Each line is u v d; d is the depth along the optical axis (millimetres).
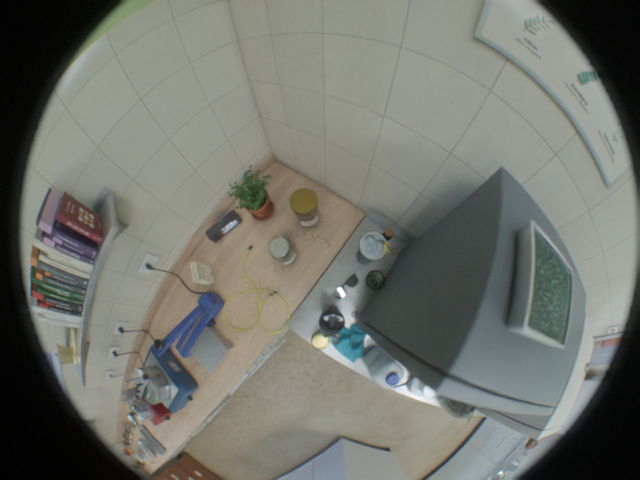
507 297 142
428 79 243
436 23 122
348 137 543
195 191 652
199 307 585
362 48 255
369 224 850
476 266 194
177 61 233
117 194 302
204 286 729
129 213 379
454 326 166
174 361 525
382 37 209
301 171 943
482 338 128
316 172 859
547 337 81
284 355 1345
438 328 194
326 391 1214
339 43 265
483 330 132
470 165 338
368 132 477
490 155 276
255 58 398
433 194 506
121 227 337
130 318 473
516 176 252
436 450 721
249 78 505
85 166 137
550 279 115
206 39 245
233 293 725
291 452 855
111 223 222
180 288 715
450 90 232
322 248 807
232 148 703
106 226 219
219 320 674
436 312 226
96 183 202
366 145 527
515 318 117
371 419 1068
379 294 643
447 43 148
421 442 842
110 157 221
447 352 144
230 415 1012
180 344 554
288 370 1290
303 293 735
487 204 238
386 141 465
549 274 120
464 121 266
